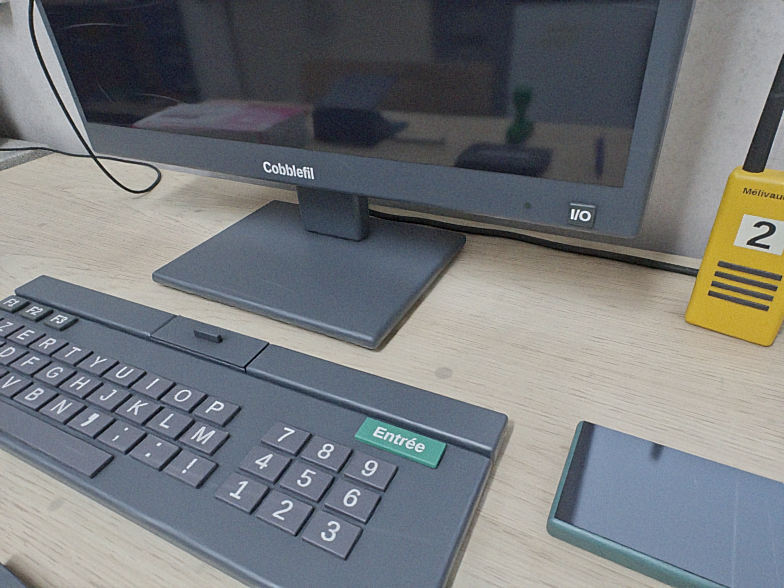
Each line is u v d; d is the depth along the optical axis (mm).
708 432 300
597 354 362
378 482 265
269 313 411
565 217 332
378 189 392
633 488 257
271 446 292
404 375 357
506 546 251
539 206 336
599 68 278
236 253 489
